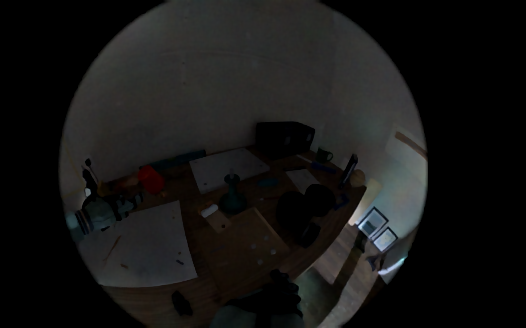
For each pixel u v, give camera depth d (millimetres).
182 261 239
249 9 305
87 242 146
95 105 254
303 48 590
